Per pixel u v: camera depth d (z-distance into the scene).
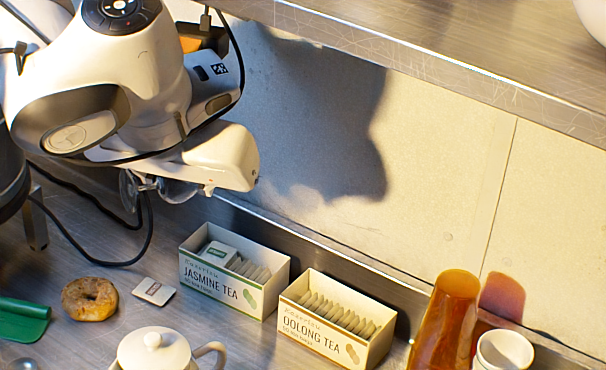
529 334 1.142
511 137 1.037
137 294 1.295
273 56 1.193
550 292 1.116
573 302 1.102
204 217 1.390
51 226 1.418
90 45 0.722
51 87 0.732
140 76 0.757
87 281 1.284
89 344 1.213
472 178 1.103
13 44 0.759
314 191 1.273
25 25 0.758
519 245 1.110
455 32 0.726
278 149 1.273
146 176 1.001
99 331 1.235
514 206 1.086
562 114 0.652
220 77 0.875
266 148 1.286
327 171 1.240
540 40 0.728
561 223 1.056
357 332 1.213
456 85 0.696
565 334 1.134
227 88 0.869
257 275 1.297
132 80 0.758
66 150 0.775
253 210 1.325
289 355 1.225
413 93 1.092
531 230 1.088
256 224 1.327
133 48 0.728
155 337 1.025
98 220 1.439
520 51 0.707
